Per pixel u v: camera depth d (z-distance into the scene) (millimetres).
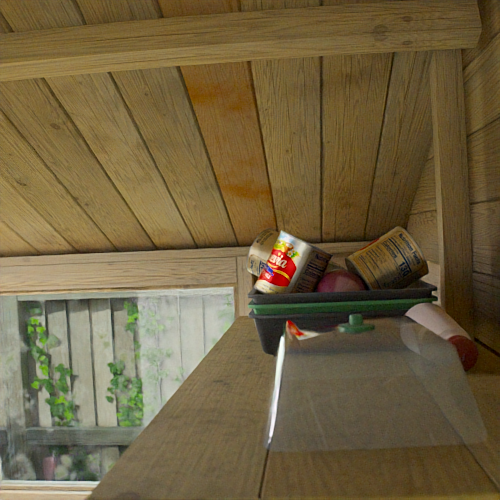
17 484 1999
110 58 985
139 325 2770
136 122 1275
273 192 1582
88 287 1929
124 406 2783
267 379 710
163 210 1676
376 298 822
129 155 1398
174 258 1903
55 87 1154
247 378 720
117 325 2779
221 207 1662
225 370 768
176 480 422
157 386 2759
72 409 2790
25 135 1311
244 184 1539
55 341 2804
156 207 1658
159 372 2746
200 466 447
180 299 2753
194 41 965
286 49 971
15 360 2763
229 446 488
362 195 1602
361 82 1152
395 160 1430
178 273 1903
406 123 1283
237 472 432
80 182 1518
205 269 1895
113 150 1376
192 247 1933
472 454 444
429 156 1390
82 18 987
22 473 2773
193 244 1909
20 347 2765
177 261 1902
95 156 1408
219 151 1388
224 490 402
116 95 1183
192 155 1402
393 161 1435
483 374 677
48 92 1169
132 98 1193
